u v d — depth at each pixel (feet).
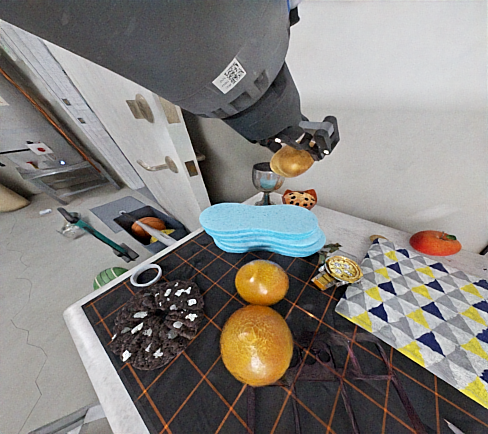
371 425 0.471
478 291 0.750
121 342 0.593
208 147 2.070
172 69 0.259
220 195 2.779
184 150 1.237
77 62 1.561
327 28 0.843
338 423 0.474
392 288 0.762
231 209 1.029
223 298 0.772
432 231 0.933
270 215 0.974
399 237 1.108
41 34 0.204
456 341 0.596
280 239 0.921
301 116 0.523
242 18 0.224
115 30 0.193
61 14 0.170
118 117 1.789
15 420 1.896
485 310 0.683
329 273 0.702
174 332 0.643
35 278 3.400
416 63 0.763
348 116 1.047
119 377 0.554
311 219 0.940
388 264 0.866
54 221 4.985
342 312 0.684
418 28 0.700
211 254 0.990
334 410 0.494
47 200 6.024
